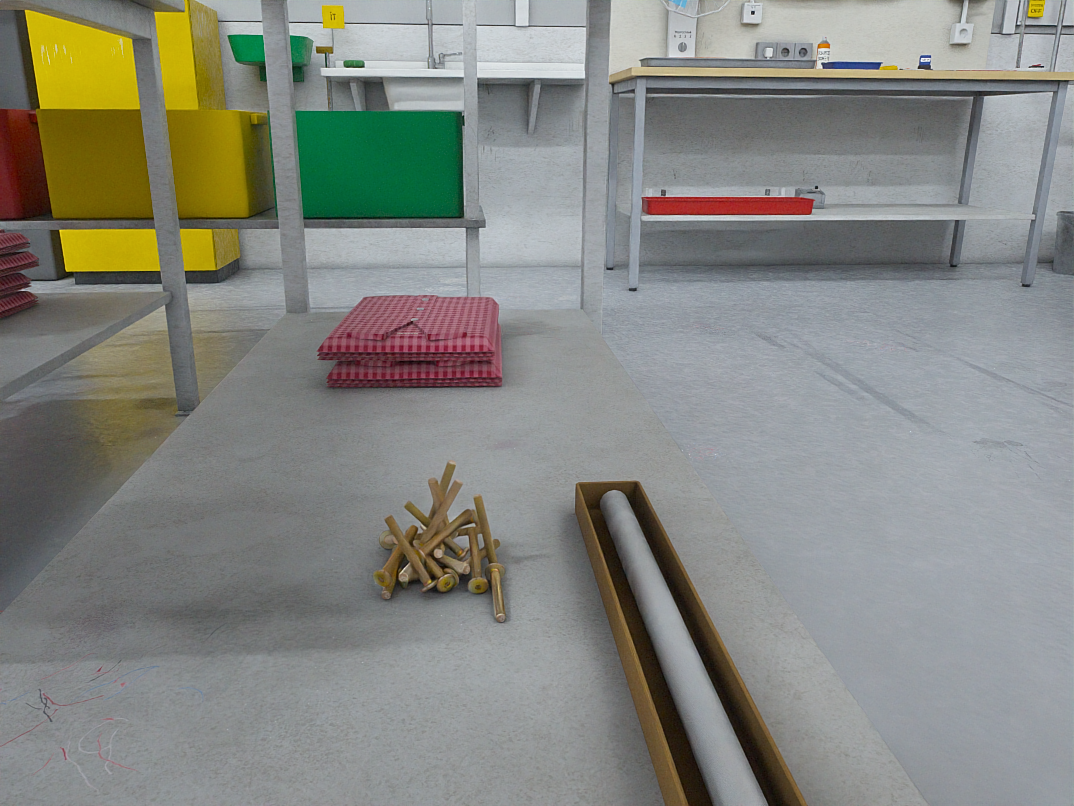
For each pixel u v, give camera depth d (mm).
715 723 469
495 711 523
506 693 540
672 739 496
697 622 593
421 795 457
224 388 1175
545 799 455
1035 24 3970
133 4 1636
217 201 1980
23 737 499
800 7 3823
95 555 713
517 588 664
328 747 492
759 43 3815
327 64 3676
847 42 3884
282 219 1615
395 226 2007
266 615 626
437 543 673
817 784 466
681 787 422
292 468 898
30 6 1272
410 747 493
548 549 727
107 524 769
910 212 3621
